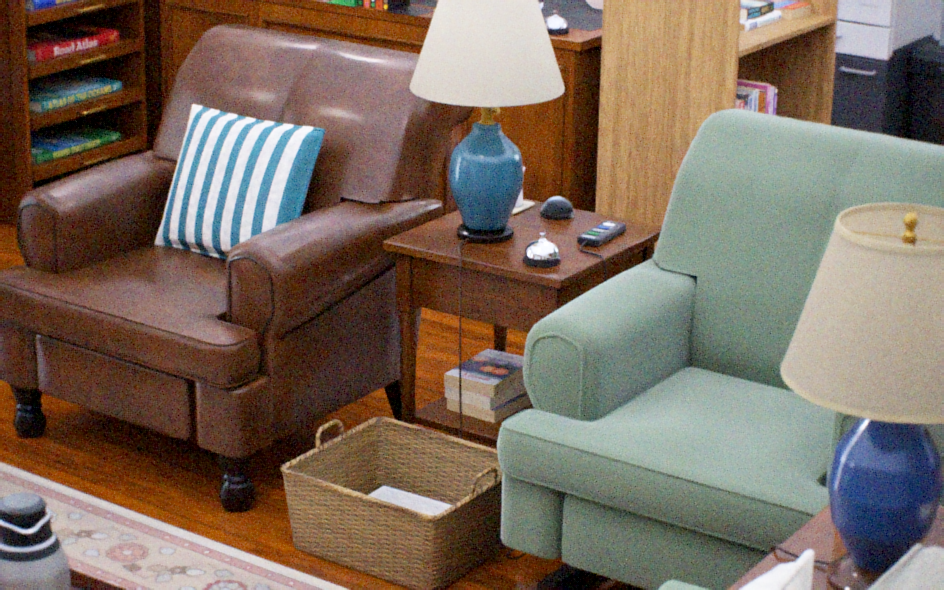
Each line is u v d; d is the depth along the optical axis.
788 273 4.210
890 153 4.212
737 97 5.770
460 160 4.480
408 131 4.801
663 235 4.389
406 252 4.518
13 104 6.448
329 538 4.315
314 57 5.037
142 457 4.848
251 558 4.338
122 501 4.609
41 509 2.846
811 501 3.648
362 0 6.291
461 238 4.558
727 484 3.724
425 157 4.844
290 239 4.504
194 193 4.903
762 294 4.229
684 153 5.762
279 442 4.952
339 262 4.586
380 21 6.263
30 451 4.864
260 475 4.764
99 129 6.906
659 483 3.791
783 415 4.021
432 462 4.545
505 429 3.984
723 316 4.273
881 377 2.732
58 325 4.665
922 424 2.891
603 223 4.621
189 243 4.933
